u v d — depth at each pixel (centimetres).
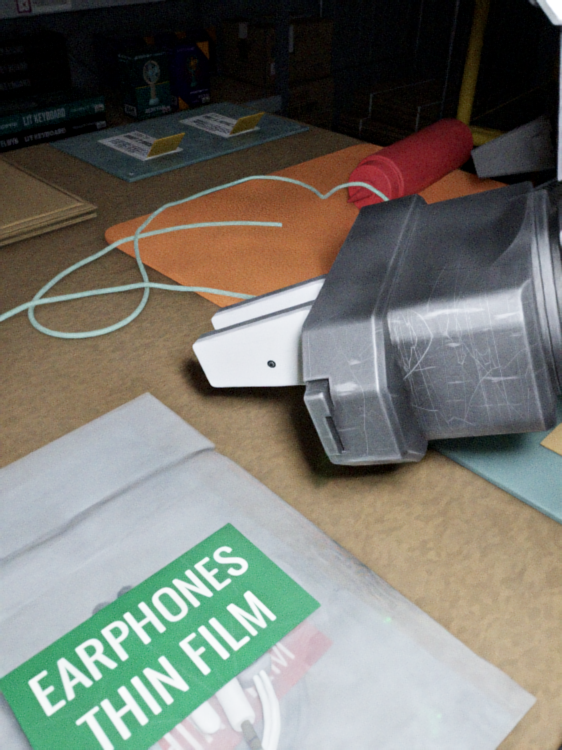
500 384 19.0
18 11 163.3
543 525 33.0
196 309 49.0
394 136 296.3
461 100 112.8
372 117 306.0
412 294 19.3
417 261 21.0
